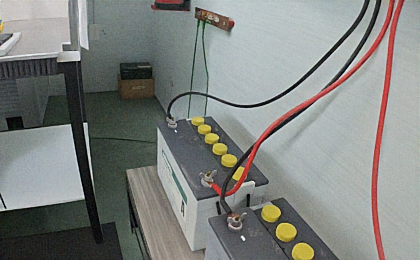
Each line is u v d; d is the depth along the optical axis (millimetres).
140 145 1574
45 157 1021
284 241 472
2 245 854
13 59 539
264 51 828
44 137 1142
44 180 907
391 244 484
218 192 559
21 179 891
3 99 1339
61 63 620
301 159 730
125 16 1988
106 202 1155
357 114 549
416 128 429
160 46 1933
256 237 479
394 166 477
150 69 2068
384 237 500
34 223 986
